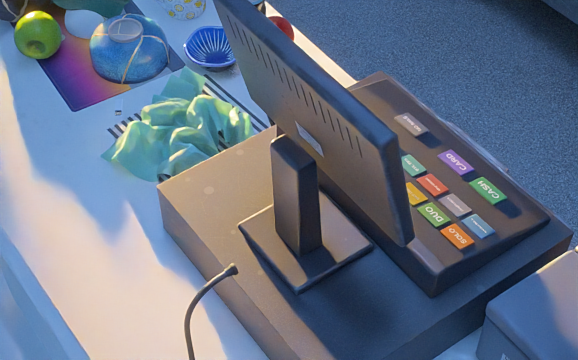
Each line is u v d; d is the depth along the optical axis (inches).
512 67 114.24
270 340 47.73
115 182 58.15
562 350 44.05
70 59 65.51
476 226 48.37
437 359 49.75
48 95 63.28
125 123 61.30
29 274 45.56
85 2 66.99
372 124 36.43
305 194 44.60
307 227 46.74
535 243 49.55
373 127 36.34
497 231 48.53
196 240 50.67
